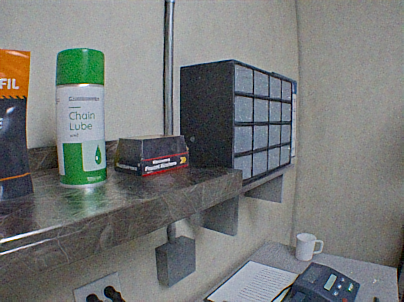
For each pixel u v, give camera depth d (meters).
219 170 0.414
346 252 1.330
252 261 1.007
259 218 1.122
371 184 1.226
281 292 0.780
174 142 0.420
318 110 1.371
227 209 0.645
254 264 0.981
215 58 0.769
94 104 0.300
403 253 1.094
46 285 0.407
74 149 0.291
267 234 1.221
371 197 1.229
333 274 0.776
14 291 0.359
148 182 0.336
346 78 1.250
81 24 0.428
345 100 1.270
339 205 1.345
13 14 0.329
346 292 0.695
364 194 1.253
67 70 0.278
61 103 0.285
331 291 0.695
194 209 0.329
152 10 0.558
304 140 1.441
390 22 1.055
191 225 0.746
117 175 0.374
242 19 0.879
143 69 0.562
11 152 0.239
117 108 0.520
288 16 1.253
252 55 0.952
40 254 0.176
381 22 1.082
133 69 0.540
